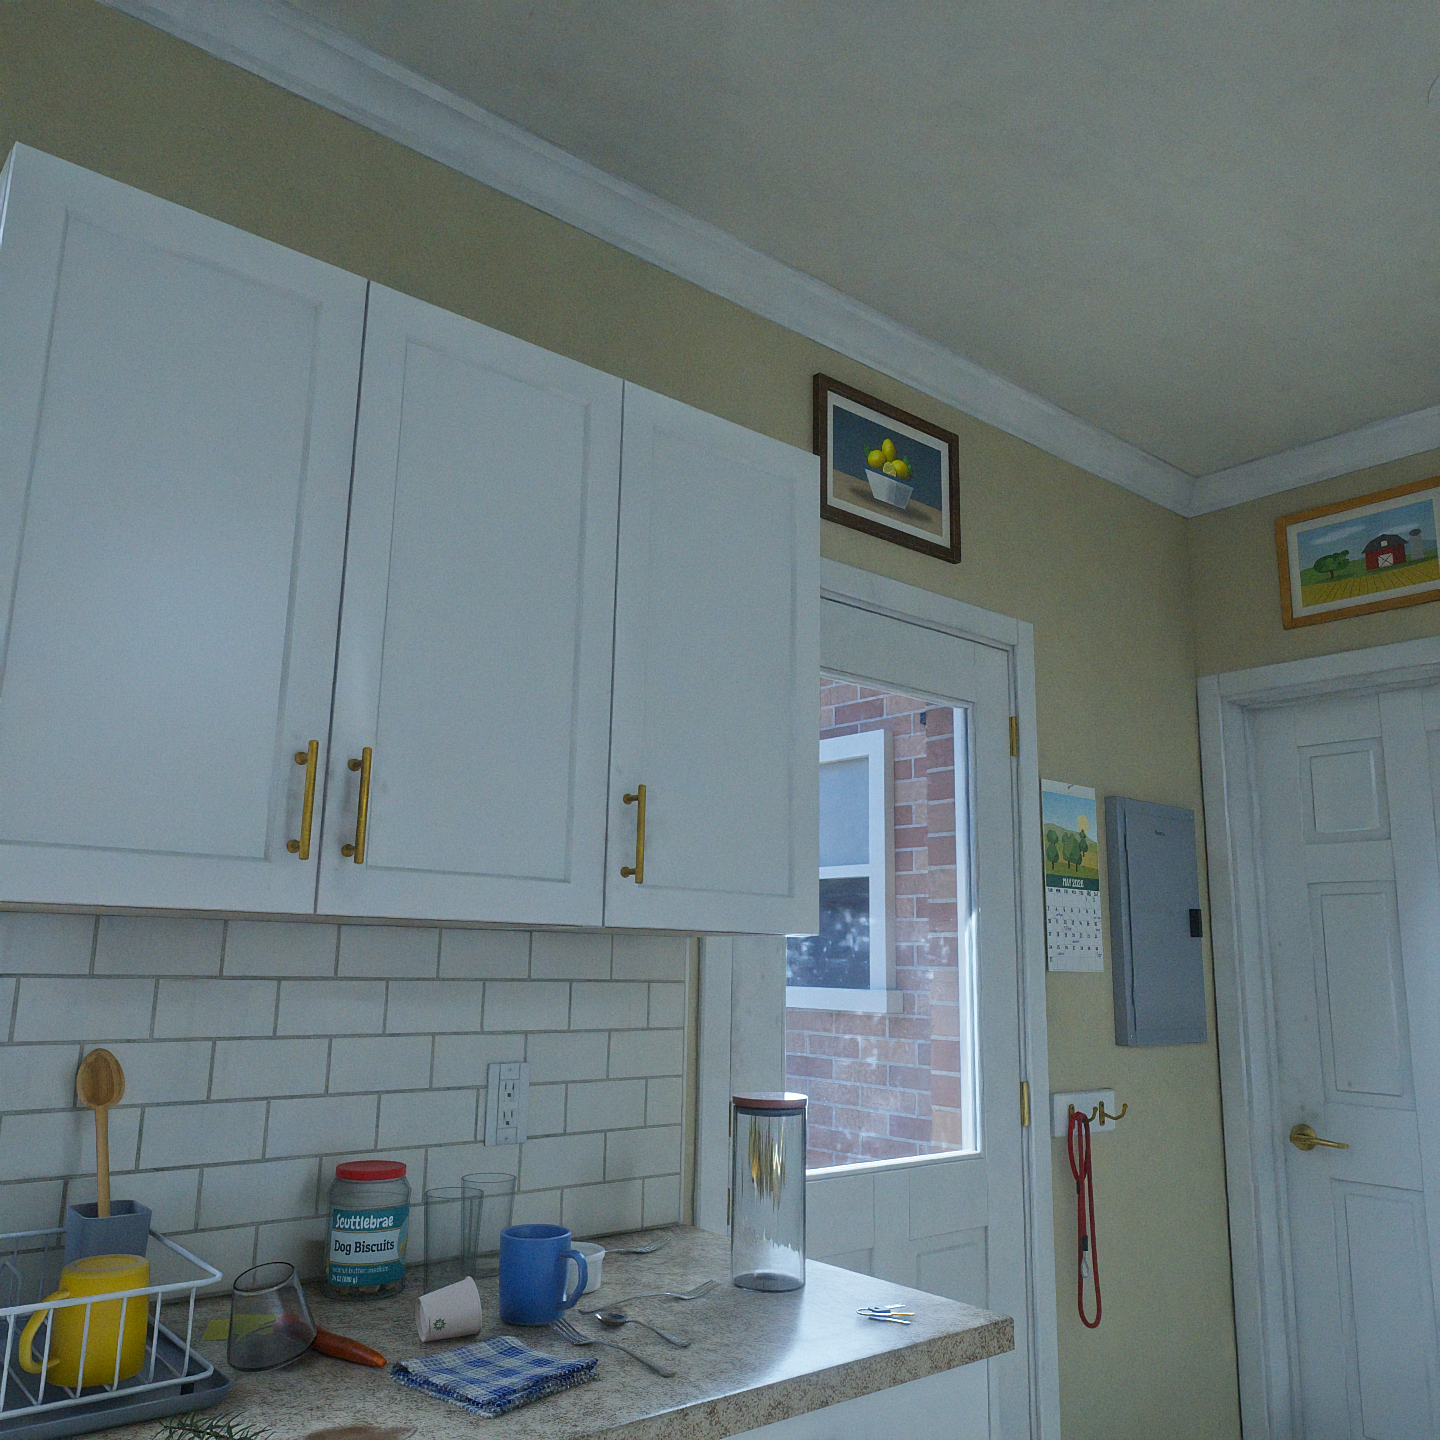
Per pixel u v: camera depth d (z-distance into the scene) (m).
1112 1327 2.637
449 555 1.479
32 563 1.178
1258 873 3.164
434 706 1.437
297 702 1.322
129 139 1.616
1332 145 1.970
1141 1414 2.660
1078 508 3.017
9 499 1.166
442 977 1.729
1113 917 2.843
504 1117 1.755
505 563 1.529
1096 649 2.979
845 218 2.189
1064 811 2.782
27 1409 1.030
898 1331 1.395
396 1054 1.669
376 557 1.407
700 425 1.771
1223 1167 3.021
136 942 1.476
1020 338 2.593
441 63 1.830
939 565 2.621
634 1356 1.264
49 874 1.143
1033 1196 2.508
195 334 1.314
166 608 1.254
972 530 2.717
